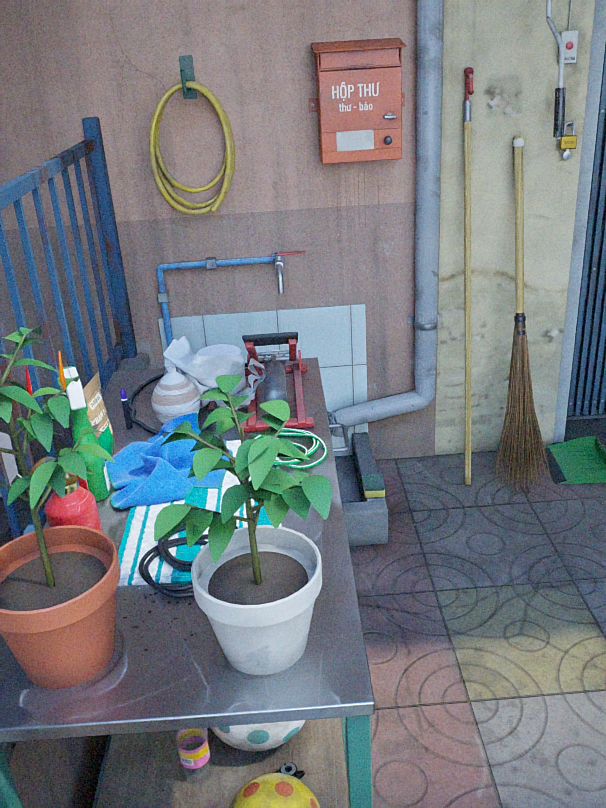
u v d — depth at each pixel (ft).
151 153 7.091
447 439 9.147
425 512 8.165
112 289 7.626
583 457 8.971
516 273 7.865
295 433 4.865
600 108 8.191
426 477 8.800
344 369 8.620
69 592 2.978
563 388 9.025
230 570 3.124
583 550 7.419
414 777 5.265
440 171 7.752
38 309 5.377
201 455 2.719
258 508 2.870
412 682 6.043
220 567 3.146
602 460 8.888
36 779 4.139
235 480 4.354
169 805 4.405
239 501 2.684
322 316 8.327
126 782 4.560
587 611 6.648
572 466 8.802
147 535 3.916
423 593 6.994
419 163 7.471
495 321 8.502
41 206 5.504
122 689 3.002
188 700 2.934
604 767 5.240
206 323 8.301
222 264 7.951
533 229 8.058
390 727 5.661
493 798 5.082
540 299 8.411
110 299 7.654
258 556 3.000
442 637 6.472
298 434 4.804
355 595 3.431
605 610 6.645
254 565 2.996
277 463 4.405
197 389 5.062
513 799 5.066
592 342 9.416
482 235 8.062
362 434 8.945
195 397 4.985
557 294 8.394
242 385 5.165
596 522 7.819
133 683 3.028
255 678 3.017
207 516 2.726
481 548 7.545
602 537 7.586
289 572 3.091
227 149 7.338
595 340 9.406
